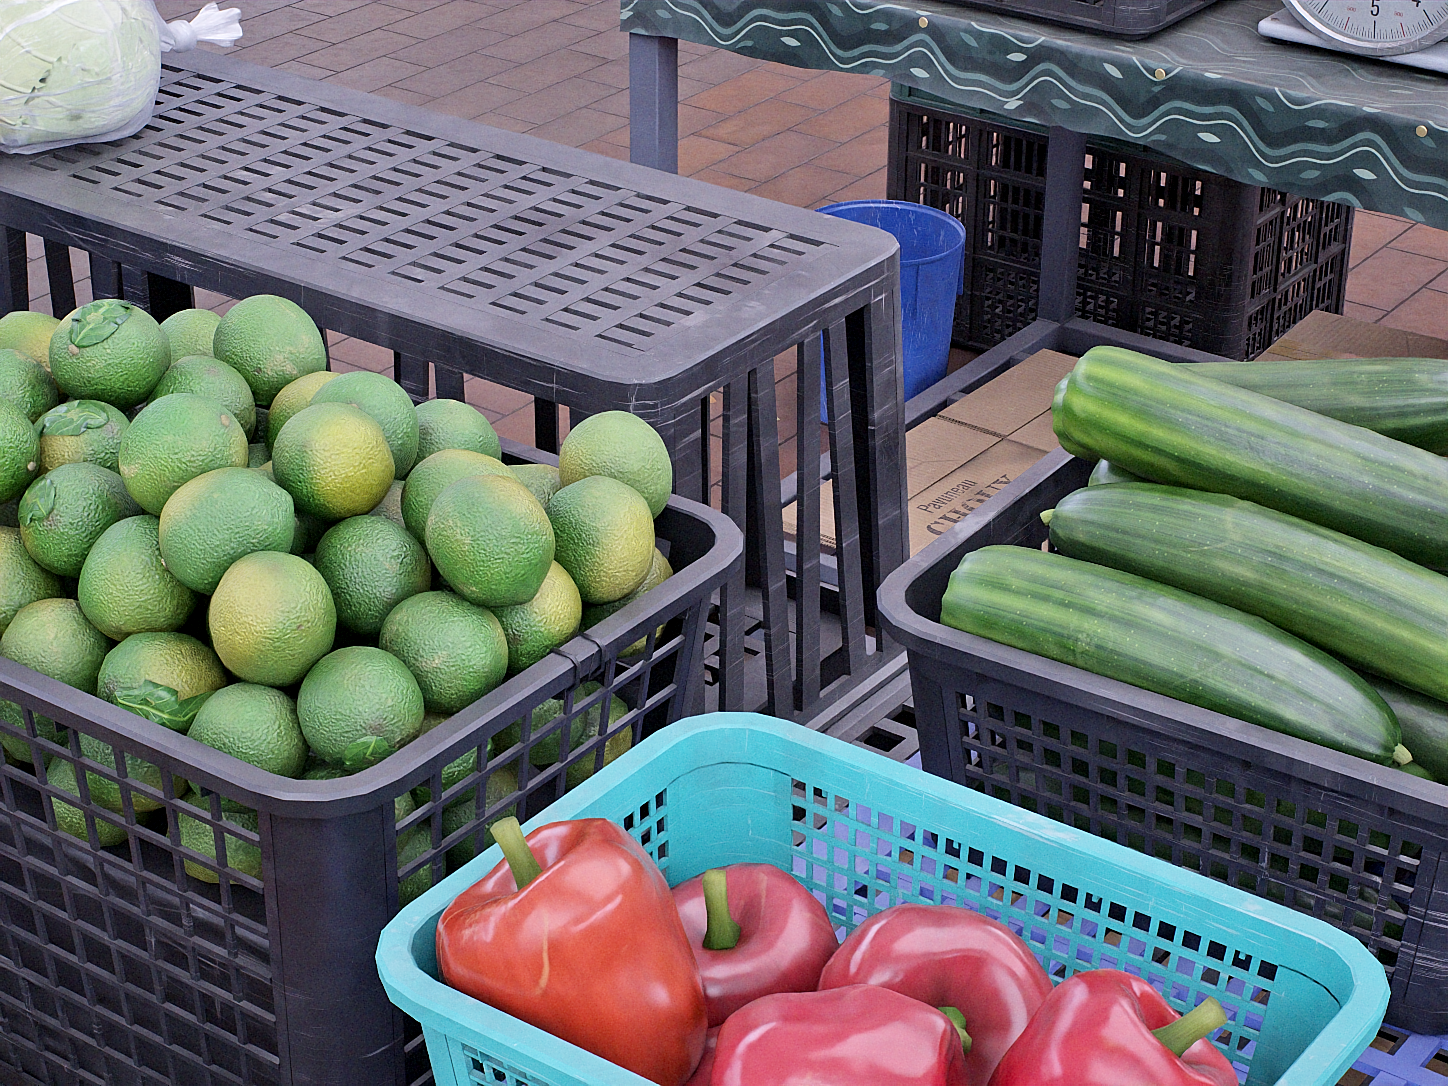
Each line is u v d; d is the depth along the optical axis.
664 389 1.391
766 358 1.456
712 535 1.226
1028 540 1.302
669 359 1.404
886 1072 0.910
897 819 1.086
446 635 1.107
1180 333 4.158
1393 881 1.116
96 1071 1.257
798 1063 0.911
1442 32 2.734
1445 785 1.150
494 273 1.506
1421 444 1.194
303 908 1.084
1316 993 0.997
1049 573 1.169
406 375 1.465
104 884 1.161
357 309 1.469
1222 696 1.124
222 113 1.715
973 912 1.010
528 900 0.954
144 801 1.151
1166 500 1.174
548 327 1.438
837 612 1.693
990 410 3.880
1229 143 2.791
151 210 1.573
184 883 1.124
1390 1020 1.150
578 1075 0.925
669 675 1.269
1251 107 2.764
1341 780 1.091
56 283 1.877
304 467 1.141
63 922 1.194
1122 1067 0.883
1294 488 1.168
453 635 1.107
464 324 1.439
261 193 1.600
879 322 1.537
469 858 1.174
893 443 1.579
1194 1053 0.918
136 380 1.222
